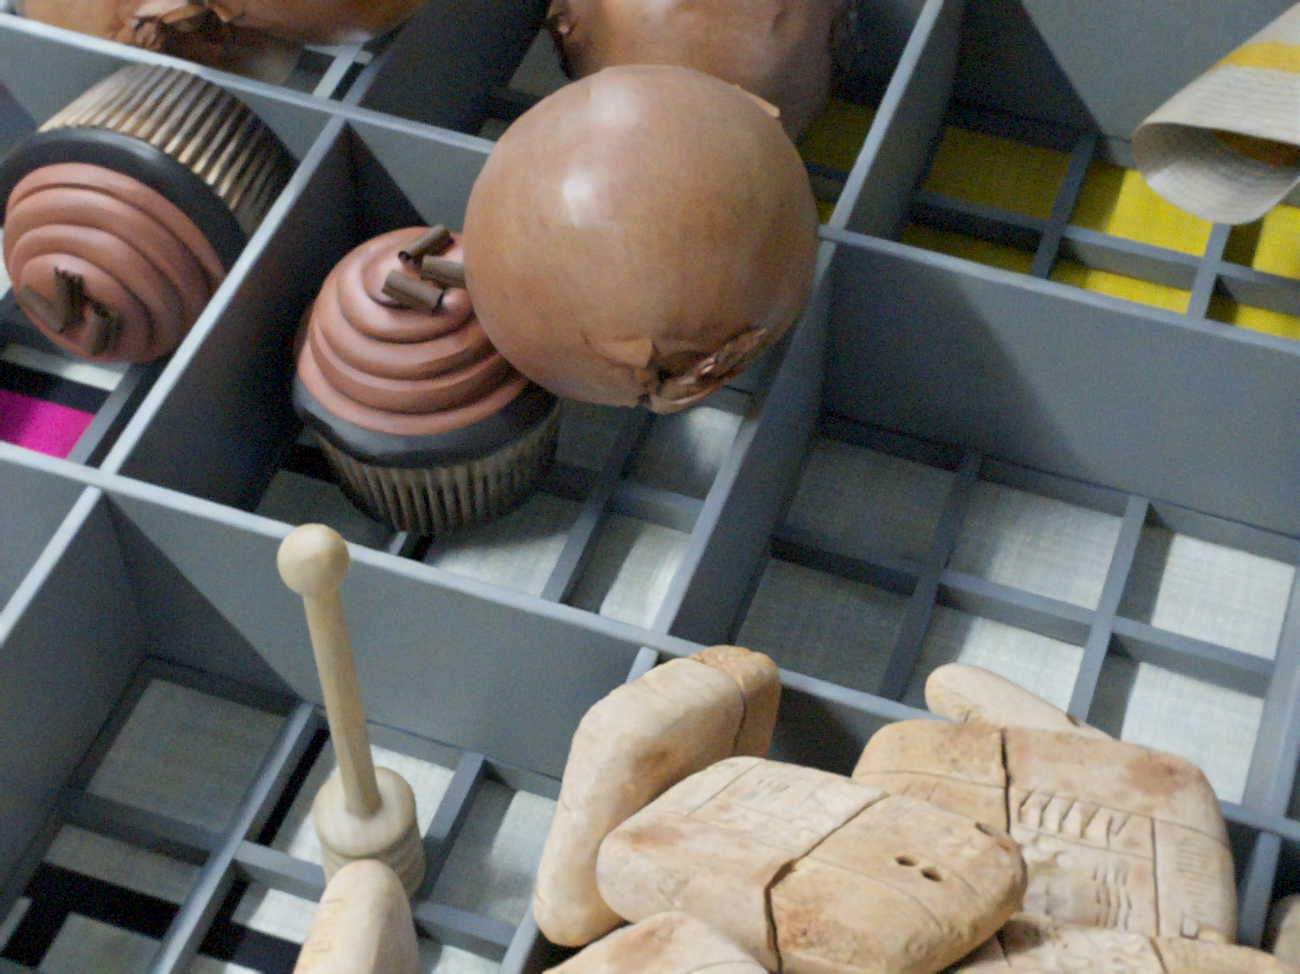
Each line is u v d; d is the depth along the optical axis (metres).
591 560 0.559
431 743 0.515
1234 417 0.530
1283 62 0.532
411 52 0.585
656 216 0.468
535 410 0.525
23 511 0.501
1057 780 0.411
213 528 0.482
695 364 0.483
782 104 0.585
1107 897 0.399
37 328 0.591
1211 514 0.557
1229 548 0.563
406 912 0.450
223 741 0.526
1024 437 0.557
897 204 0.602
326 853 0.475
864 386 0.563
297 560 0.407
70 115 0.552
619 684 0.473
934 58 0.596
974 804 0.408
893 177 0.584
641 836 0.386
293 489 0.572
